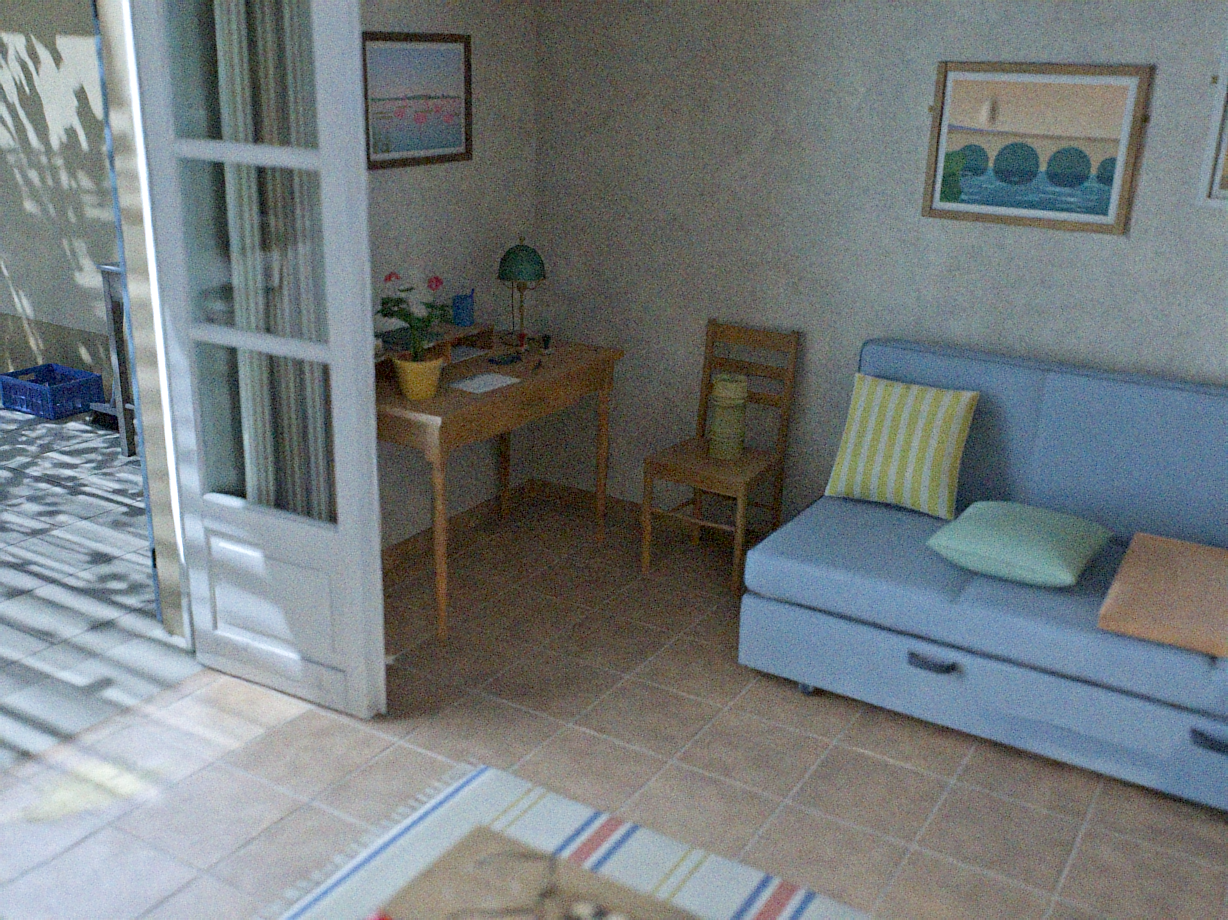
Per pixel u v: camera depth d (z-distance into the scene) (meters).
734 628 4.066
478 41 4.323
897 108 3.976
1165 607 3.193
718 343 4.543
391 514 4.411
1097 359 3.861
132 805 3.060
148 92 3.183
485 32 4.346
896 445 3.865
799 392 4.425
